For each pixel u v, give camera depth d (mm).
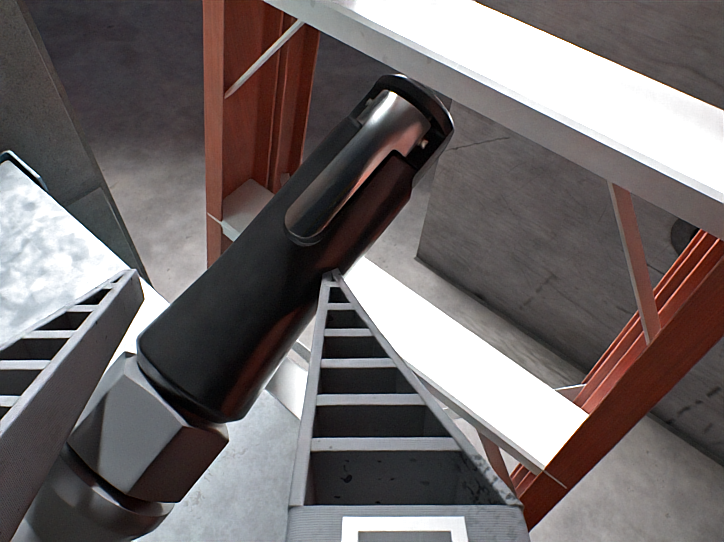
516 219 1129
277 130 639
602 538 1048
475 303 1372
